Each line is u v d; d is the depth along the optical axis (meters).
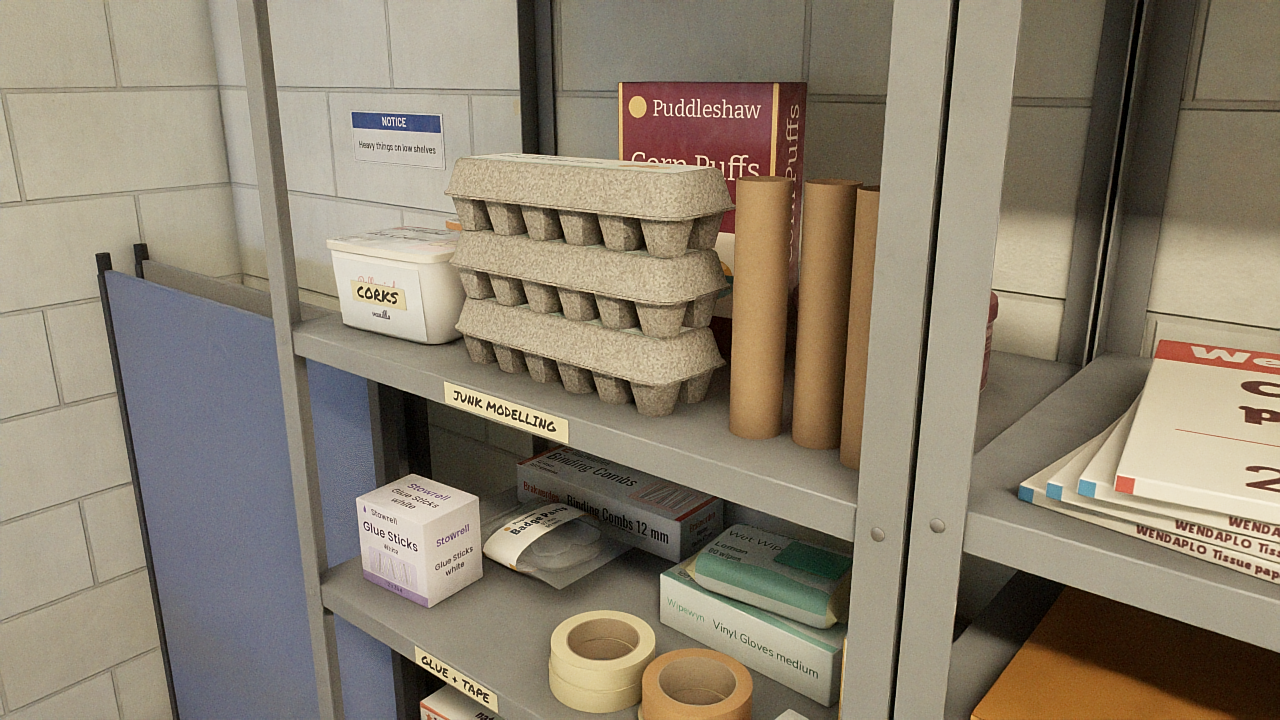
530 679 1.017
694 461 0.744
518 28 1.325
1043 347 0.992
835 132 1.091
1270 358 0.755
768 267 0.732
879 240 0.596
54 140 1.755
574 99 1.339
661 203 0.772
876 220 0.657
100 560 1.964
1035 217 0.968
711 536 1.305
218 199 2.014
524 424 0.867
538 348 0.890
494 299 0.949
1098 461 0.588
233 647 1.791
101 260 1.785
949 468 0.600
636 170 0.797
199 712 1.990
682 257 0.798
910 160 0.572
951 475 0.601
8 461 1.796
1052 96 0.932
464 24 1.450
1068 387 0.836
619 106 1.001
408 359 0.991
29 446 1.819
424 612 1.144
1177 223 0.886
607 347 0.834
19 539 1.836
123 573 2.006
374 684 1.460
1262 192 0.838
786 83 0.905
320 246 1.855
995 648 0.730
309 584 1.217
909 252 0.585
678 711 0.883
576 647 1.036
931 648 0.639
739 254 0.740
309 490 1.164
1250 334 0.868
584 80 1.319
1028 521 0.588
